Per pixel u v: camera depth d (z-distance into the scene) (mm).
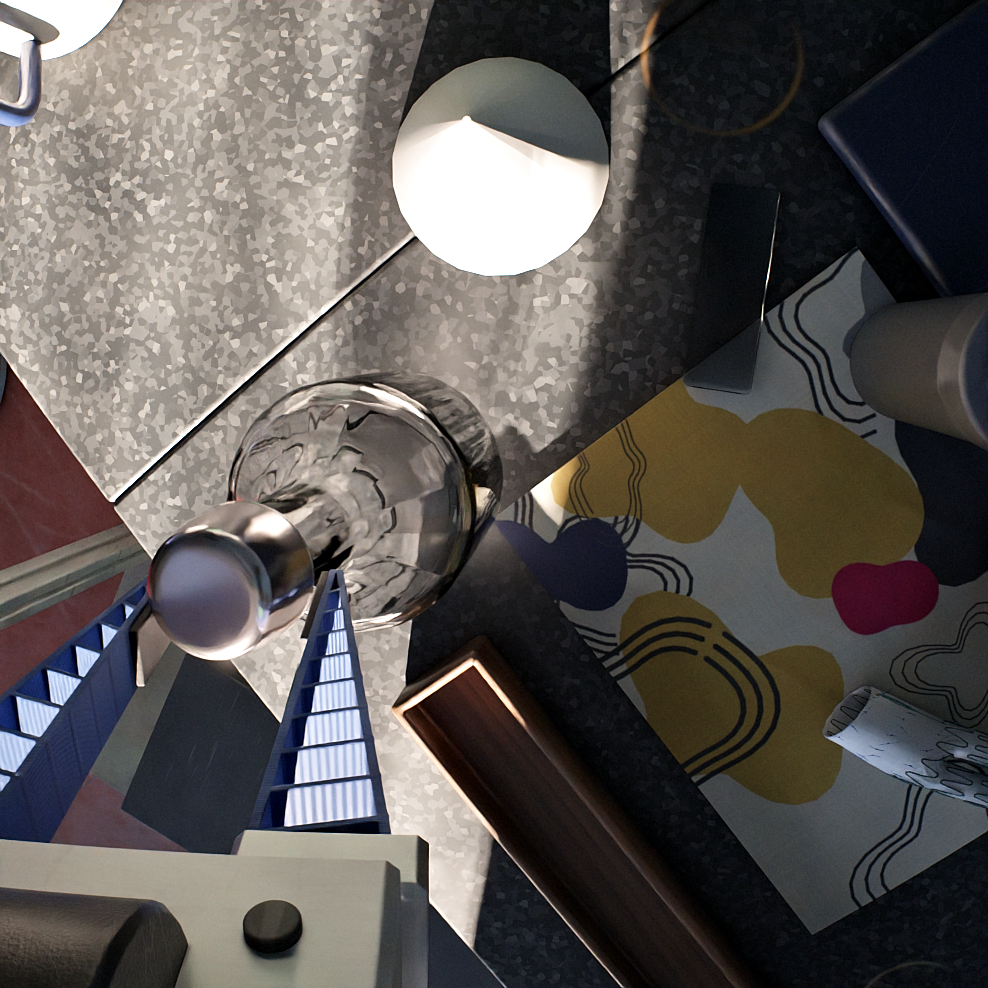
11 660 1366
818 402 317
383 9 320
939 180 288
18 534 1322
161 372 360
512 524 343
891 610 325
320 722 147
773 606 332
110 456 371
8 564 1335
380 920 87
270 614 174
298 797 128
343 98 328
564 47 312
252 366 353
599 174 312
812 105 302
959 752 314
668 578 337
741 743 344
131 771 1186
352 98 328
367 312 342
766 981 365
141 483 371
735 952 359
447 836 376
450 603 357
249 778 1039
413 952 109
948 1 286
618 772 358
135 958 67
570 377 333
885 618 326
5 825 120
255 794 1042
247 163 339
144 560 1087
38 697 155
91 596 1318
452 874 379
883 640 328
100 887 89
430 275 335
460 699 355
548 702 358
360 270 339
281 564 178
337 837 114
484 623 356
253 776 1038
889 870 343
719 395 322
